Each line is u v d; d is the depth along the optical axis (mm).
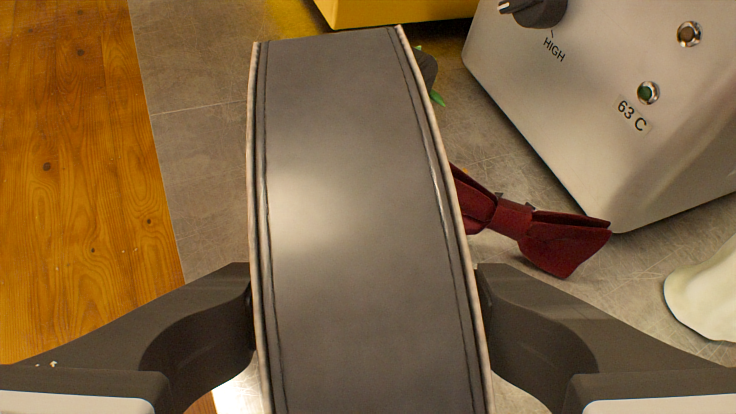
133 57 1794
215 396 235
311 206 127
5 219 1285
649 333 295
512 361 114
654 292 316
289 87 149
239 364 119
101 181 1416
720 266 277
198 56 397
